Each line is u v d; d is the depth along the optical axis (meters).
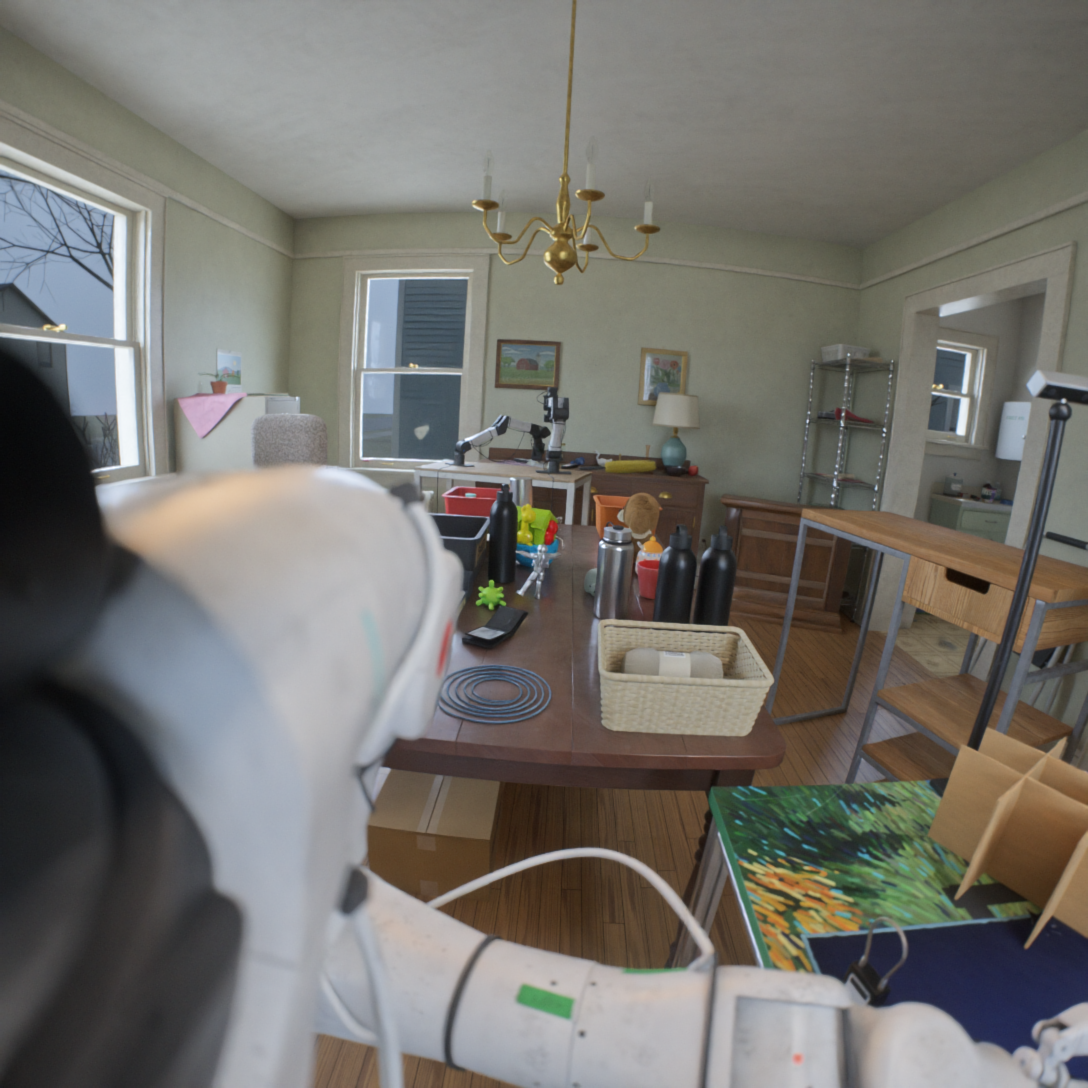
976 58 1.447
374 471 4.114
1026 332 3.546
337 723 0.111
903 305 3.105
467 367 3.972
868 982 0.394
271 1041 0.093
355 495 0.183
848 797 0.718
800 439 3.948
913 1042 0.214
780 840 0.640
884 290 3.324
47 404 0.057
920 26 1.367
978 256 2.375
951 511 3.705
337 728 0.111
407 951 0.292
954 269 2.576
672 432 3.995
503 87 2.041
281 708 0.091
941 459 3.905
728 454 4.008
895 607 1.599
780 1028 0.228
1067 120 1.638
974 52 1.422
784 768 1.986
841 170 2.459
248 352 3.420
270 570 0.108
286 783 0.093
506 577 1.696
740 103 2.006
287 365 3.988
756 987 0.241
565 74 1.924
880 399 3.432
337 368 4.001
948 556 1.402
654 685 0.891
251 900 0.100
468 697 1.015
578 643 1.293
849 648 3.153
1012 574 1.223
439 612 0.214
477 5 1.523
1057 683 1.812
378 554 0.168
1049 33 1.260
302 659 0.103
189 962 0.083
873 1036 0.222
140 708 0.091
